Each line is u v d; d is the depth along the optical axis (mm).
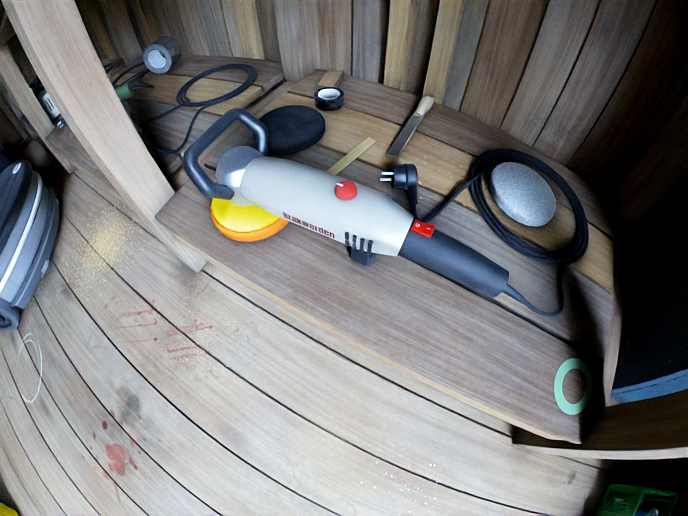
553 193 470
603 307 369
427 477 462
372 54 627
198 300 621
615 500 345
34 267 564
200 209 453
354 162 490
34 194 565
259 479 463
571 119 475
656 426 161
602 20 244
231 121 338
